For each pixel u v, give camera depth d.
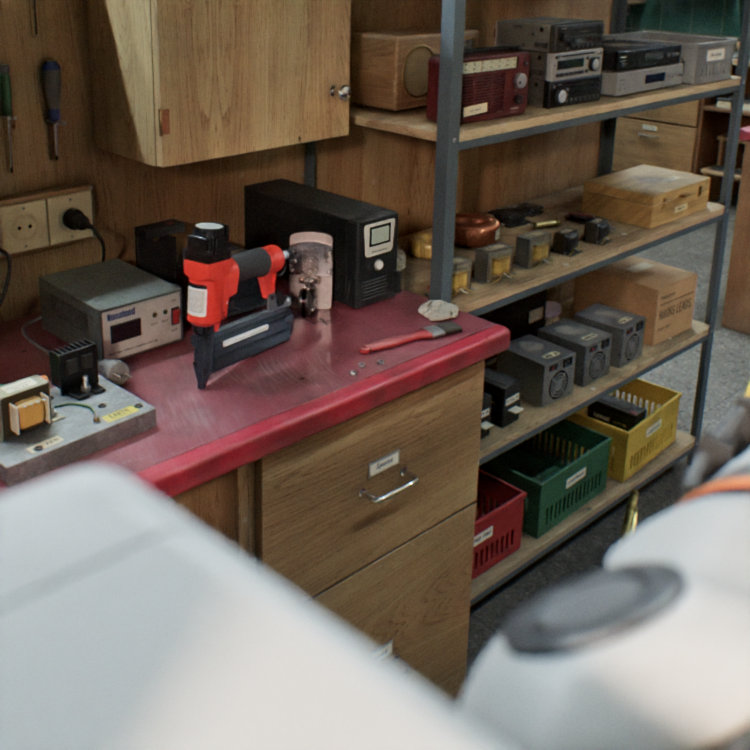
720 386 3.369
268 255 1.501
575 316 2.515
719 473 0.382
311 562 1.485
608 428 2.576
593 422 2.605
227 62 1.610
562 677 0.219
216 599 0.179
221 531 1.426
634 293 2.601
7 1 1.561
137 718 0.151
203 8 1.556
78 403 1.317
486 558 2.214
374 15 2.127
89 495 0.213
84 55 1.673
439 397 1.622
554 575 2.363
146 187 1.815
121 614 0.175
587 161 2.843
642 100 2.205
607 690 0.210
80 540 0.196
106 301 1.508
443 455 1.665
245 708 0.154
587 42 2.077
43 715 0.151
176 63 1.542
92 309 1.485
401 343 1.588
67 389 1.349
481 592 2.172
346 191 2.182
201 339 1.417
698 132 5.554
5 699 0.154
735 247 3.787
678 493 2.717
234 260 1.436
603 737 0.204
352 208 1.773
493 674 0.237
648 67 2.278
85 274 1.625
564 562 2.412
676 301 2.619
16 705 0.153
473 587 2.162
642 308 2.589
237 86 1.635
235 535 1.398
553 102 2.040
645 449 2.651
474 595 2.154
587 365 2.340
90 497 0.212
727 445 0.379
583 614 0.237
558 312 2.662
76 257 1.744
